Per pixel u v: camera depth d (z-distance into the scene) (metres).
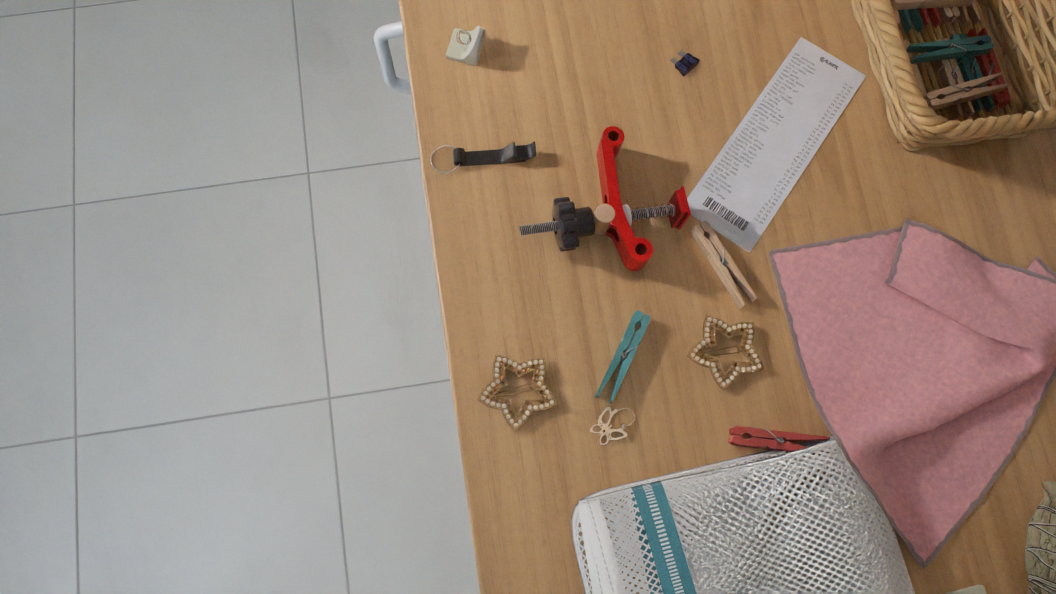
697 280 0.644
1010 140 0.692
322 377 1.512
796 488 0.576
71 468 1.446
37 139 1.623
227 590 1.400
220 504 1.440
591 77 0.691
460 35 0.692
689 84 0.694
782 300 0.641
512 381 0.614
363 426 1.490
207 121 1.650
